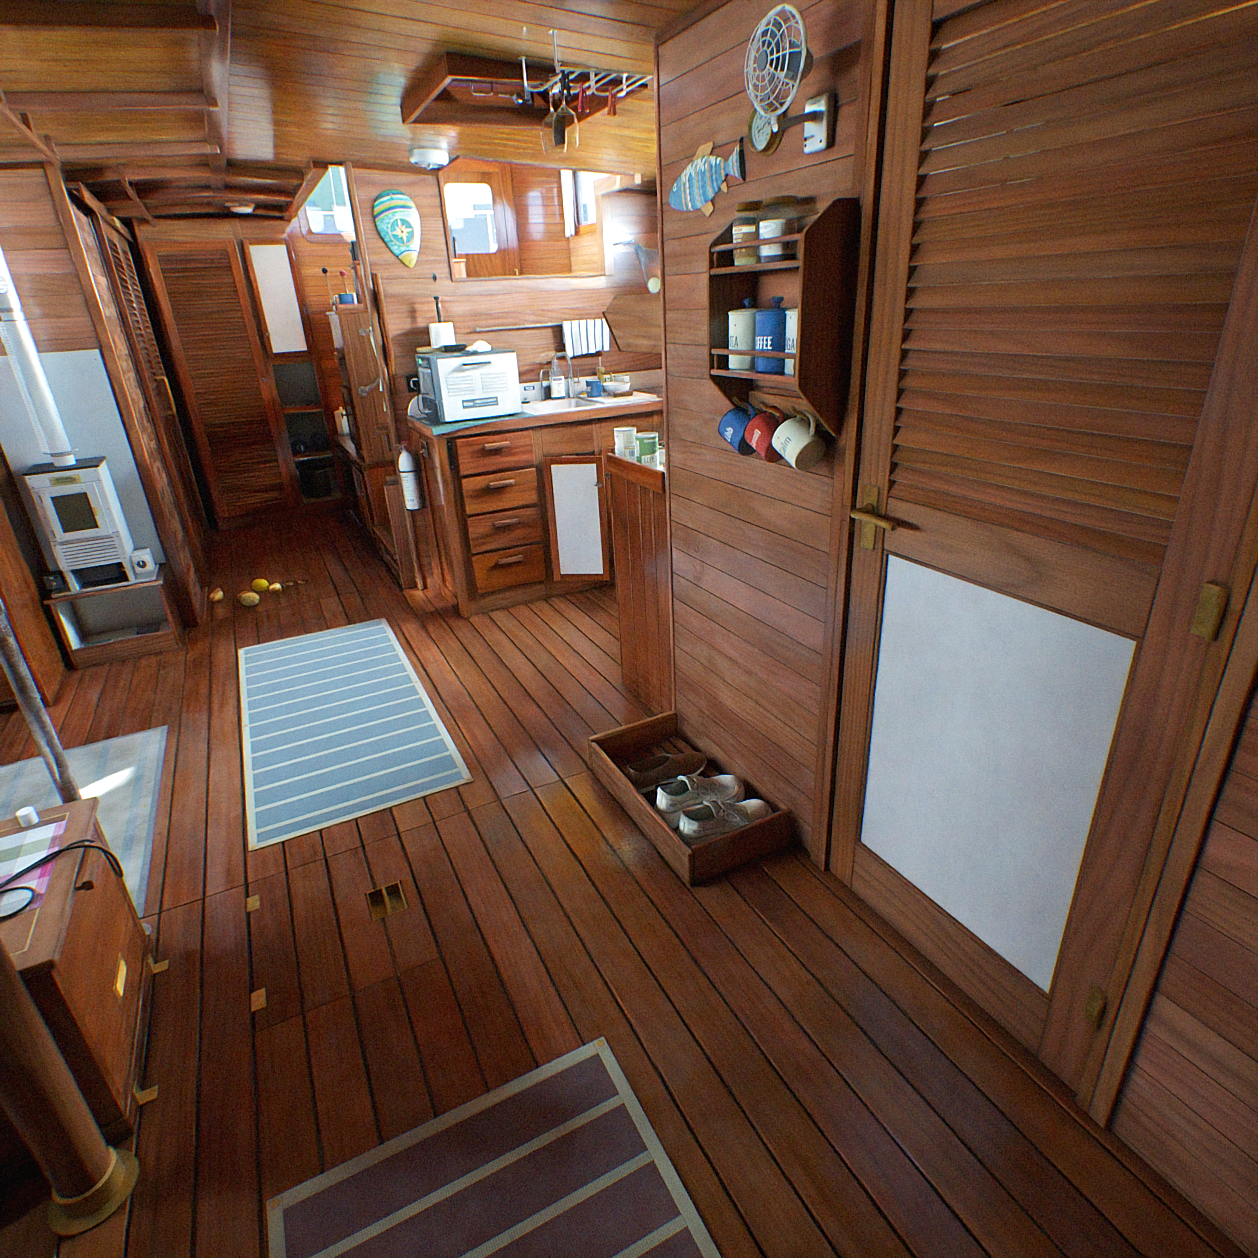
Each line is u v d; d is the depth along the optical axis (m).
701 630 2.356
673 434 2.238
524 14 1.745
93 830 1.692
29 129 2.346
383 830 2.291
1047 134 1.100
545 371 4.119
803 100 1.487
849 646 1.738
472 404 3.500
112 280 3.761
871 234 1.403
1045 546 1.238
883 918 1.856
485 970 1.789
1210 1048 1.175
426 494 3.877
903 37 1.260
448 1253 1.255
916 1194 1.302
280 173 3.599
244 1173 1.394
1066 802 1.323
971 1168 1.336
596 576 3.909
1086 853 1.302
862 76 1.337
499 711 2.920
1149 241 1.004
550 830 2.248
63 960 1.359
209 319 5.160
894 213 1.356
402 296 3.671
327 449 6.058
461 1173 1.370
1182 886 1.147
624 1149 1.393
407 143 3.024
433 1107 1.496
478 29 1.839
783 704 2.036
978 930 1.586
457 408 3.477
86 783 2.606
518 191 5.820
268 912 2.001
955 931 1.636
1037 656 1.309
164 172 3.405
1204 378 0.988
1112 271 1.055
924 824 1.662
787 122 1.411
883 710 1.698
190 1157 1.426
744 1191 1.321
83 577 3.411
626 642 2.929
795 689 1.969
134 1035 1.618
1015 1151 1.358
